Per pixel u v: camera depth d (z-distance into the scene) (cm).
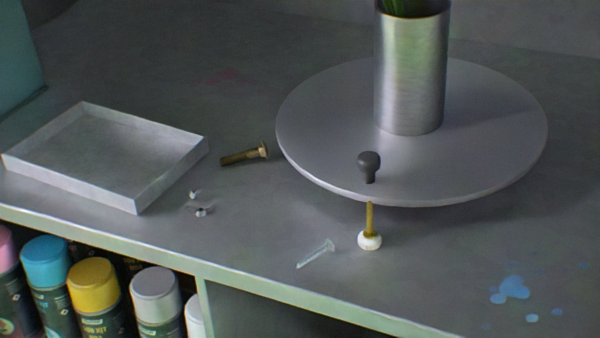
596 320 67.2
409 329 68.4
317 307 72.0
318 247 76.2
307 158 82.0
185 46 112.2
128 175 86.7
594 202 79.7
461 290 70.6
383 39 79.1
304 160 81.7
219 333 88.1
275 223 79.4
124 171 87.4
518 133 83.8
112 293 104.3
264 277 73.2
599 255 73.5
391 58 79.6
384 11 82.5
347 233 77.7
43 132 92.6
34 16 119.0
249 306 94.4
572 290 70.1
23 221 84.5
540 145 81.8
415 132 84.0
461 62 96.9
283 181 85.1
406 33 77.2
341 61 106.4
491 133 84.1
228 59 108.4
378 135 84.8
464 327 67.1
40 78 102.9
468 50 107.0
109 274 103.4
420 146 82.8
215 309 85.8
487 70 95.0
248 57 108.6
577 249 74.3
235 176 86.3
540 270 72.2
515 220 78.0
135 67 107.8
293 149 83.5
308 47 110.2
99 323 105.2
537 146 81.7
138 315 102.3
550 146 87.9
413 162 80.5
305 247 76.3
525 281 71.2
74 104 100.5
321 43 110.9
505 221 78.0
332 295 70.9
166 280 101.7
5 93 97.9
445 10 77.4
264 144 87.2
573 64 102.4
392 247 75.7
